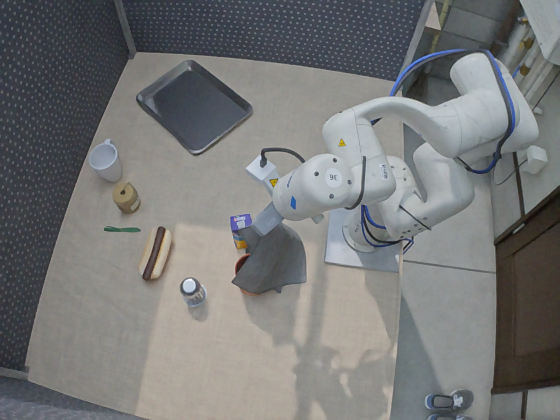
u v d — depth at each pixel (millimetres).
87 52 1081
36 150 931
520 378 1478
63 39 936
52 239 1075
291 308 1035
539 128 1614
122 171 1191
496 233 1981
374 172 562
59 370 953
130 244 1099
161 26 1267
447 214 767
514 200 1820
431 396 1632
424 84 2191
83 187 1169
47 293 1037
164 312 1026
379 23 1128
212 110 1279
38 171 957
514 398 1459
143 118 1269
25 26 758
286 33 1235
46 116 947
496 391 1626
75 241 1100
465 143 568
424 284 1907
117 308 1027
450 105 574
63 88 1000
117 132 1248
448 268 1939
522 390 1423
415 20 1084
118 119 1269
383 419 919
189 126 1254
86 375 953
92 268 1069
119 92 1315
